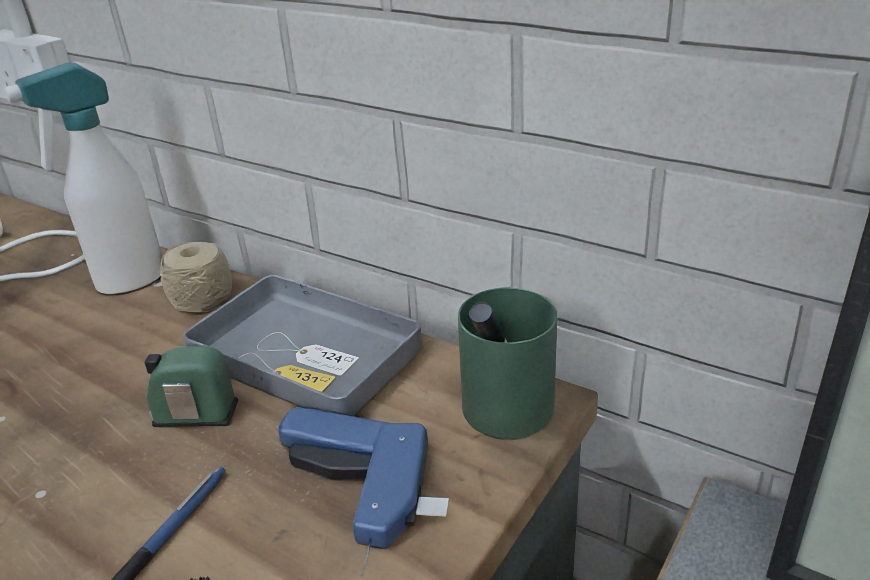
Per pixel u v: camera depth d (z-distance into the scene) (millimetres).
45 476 647
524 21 586
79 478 642
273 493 617
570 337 713
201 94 824
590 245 653
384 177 741
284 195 831
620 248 638
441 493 608
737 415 656
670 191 590
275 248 884
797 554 568
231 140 834
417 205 736
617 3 542
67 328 828
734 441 671
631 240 629
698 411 676
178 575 557
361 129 727
